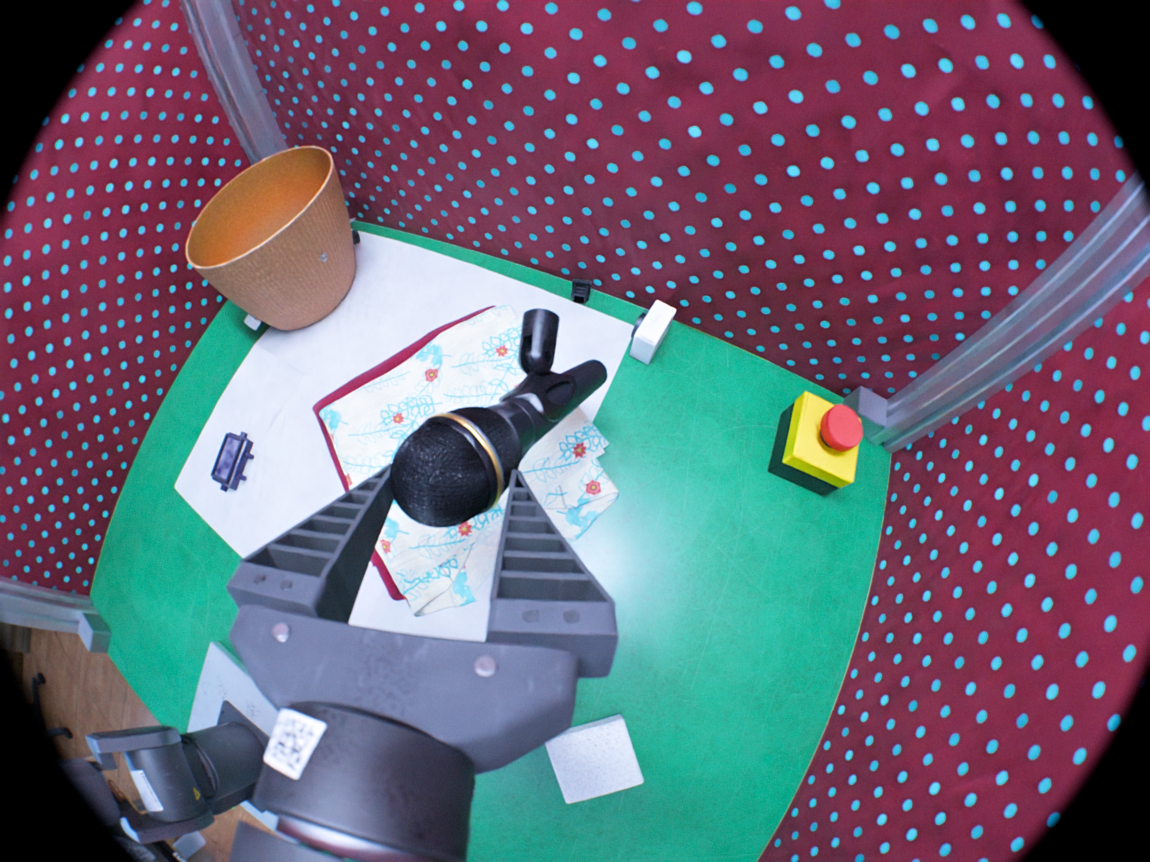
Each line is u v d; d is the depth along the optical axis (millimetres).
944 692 192
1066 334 163
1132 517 85
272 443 374
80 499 266
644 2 169
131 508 331
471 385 381
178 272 343
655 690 317
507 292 449
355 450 355
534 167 332
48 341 185
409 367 390
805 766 287
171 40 152
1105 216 93
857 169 212
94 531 291
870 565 360
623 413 406
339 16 207
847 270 290
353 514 161
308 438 380
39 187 103
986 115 121
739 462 394
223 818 660
